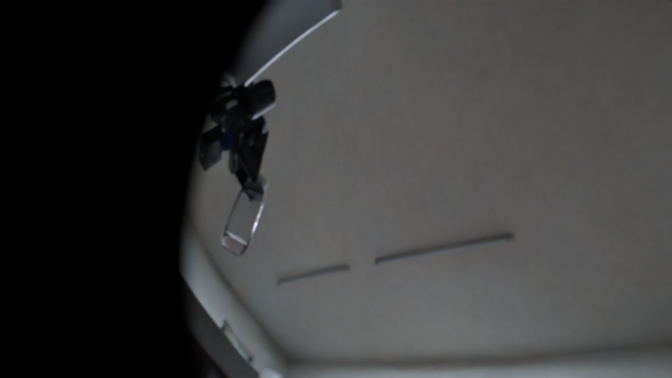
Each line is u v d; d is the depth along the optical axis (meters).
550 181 2.411
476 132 2.173
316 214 2.488
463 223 2.602
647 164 2.343
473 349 3.526
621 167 2.356
